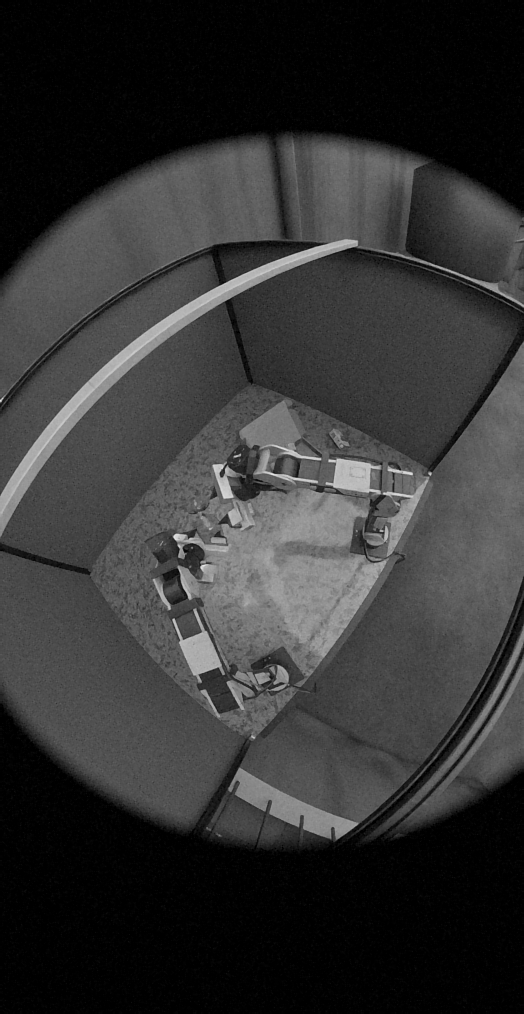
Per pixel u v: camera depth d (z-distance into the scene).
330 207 0.972
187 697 0.679
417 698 1.229
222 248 0.598
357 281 0.532
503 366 0.451
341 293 0.595
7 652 0.257
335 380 0.943
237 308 0.873
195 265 0.627
